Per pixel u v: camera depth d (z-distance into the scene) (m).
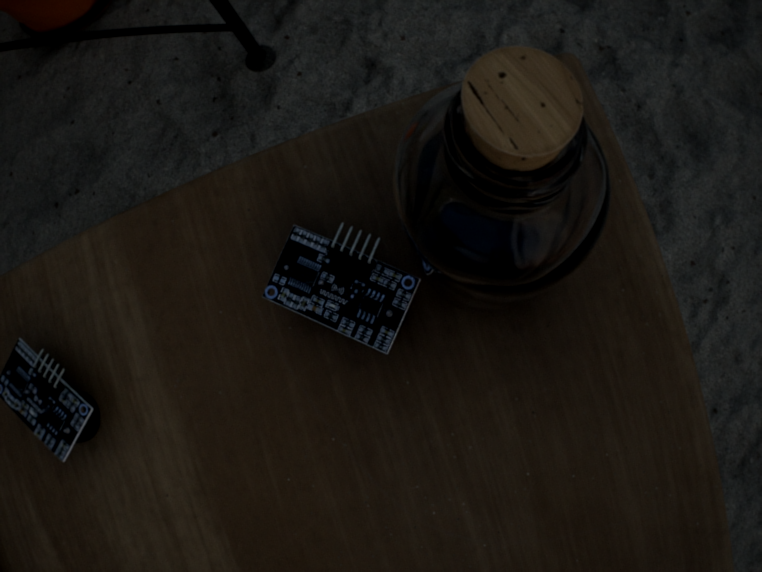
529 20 0.875
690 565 0.154
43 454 0.193
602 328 0.161
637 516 0.158
